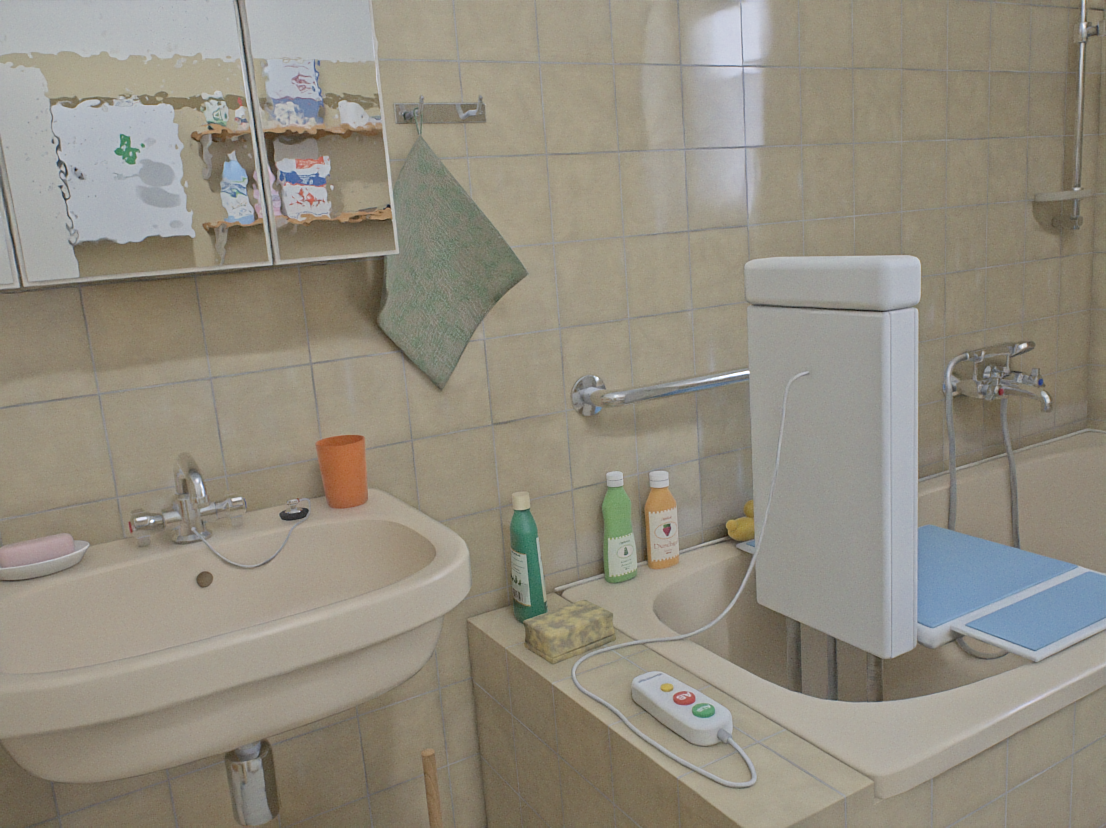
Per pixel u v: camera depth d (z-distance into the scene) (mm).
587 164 1640
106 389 1299
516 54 1543
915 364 1361
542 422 1667
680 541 1871
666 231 1747
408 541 1296
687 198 1761
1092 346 2502
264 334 1398
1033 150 2269
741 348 1881
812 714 1236
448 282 1530
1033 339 2376
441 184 1487
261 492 1429
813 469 1485
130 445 1325
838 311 1387
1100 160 2402
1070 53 2290
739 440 1913
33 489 1270
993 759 1207
